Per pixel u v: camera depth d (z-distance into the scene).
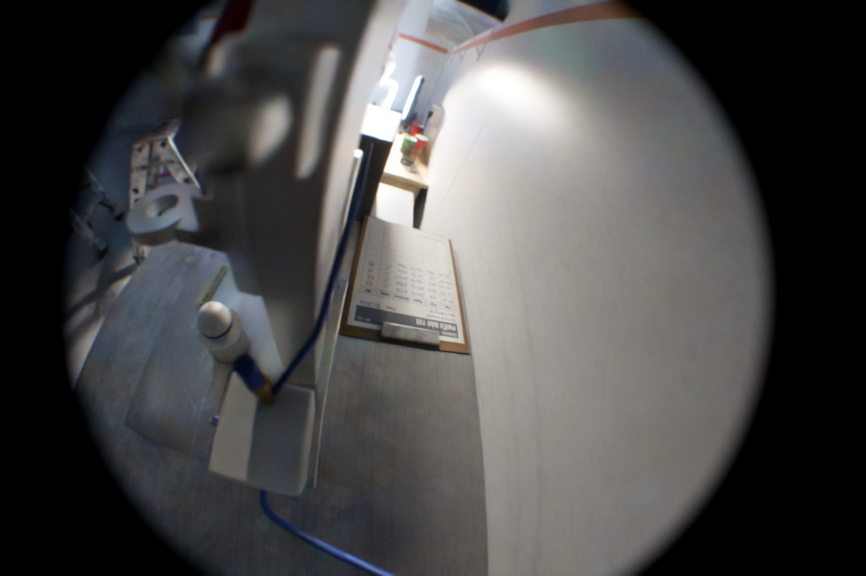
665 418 0.114
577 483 0.165
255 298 0.319
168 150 0.644
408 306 0.433
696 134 0.100
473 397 0.372
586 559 0.107
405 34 1.462
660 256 0.150
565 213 0.278
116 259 0.821
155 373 0.191
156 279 0.263
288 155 0.055
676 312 0.129
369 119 0.552
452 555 0.204
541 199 0.329
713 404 0.080
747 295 0.070
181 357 0.222
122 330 0.194
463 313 0.474
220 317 0.211
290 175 0.060
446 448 0.305
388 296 0.430
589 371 0.203
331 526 0.192
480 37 0.823
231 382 0.164
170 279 0.277
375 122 0.548
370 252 0.480
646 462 0.113
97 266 0.715
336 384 0.308
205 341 0.217
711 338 0.095
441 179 0.897
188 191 0.119
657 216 0.153
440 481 0.271
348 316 0.376
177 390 0.198
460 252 0.582
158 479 0.129
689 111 0.100
